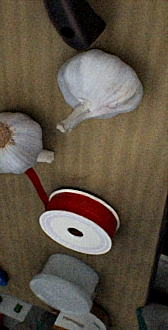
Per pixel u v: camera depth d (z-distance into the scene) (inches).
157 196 19.98
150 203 20.50
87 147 19.54
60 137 19.77
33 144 18.52
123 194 20.80
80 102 15.13
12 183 23.72
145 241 22.71
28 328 8.29
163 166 18.54
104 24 14.48
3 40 17.15
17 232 27.19
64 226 22.12
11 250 29.20
